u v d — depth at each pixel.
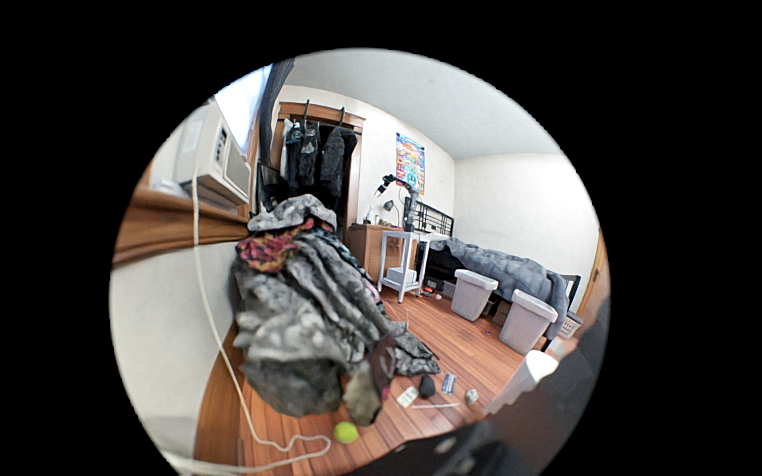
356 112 0.761
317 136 0.769
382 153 1.171
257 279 0.348
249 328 0.272
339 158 0.873
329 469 0.199
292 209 0.431
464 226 1.999
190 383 0.142
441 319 0.940
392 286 1.163
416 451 0.161
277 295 0.349
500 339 0.671
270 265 0.379
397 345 0.577
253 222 0.378
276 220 0.460
